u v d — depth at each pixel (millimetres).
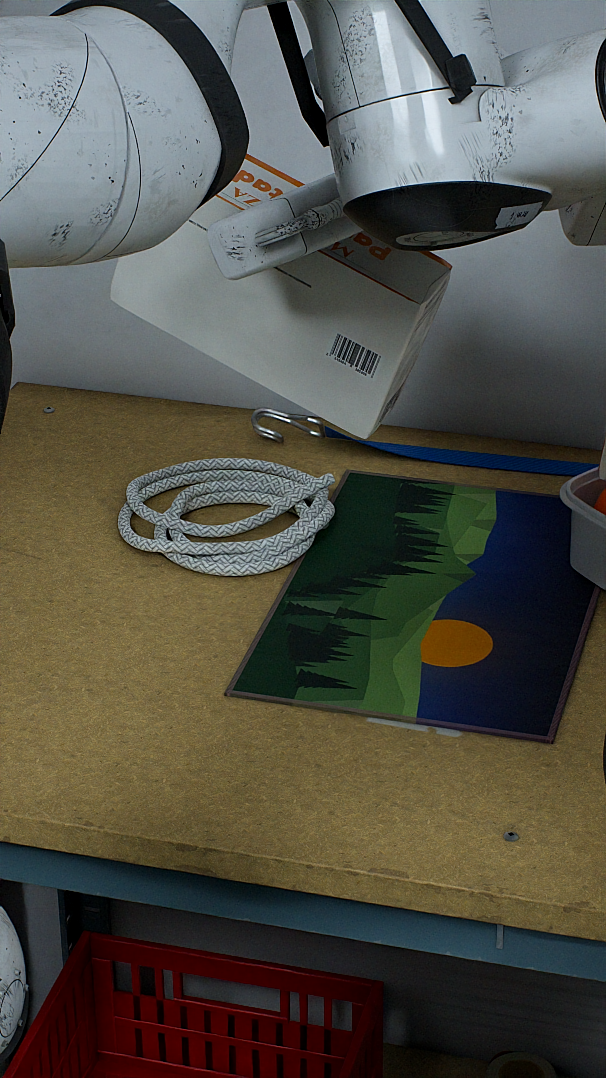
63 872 1586
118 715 1626
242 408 2045
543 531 1845
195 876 1556
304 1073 2254
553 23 1810
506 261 1918
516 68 1230
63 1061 2212
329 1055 2233
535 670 1669
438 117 1168
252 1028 2244
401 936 1534
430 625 1723
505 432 1995
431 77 1168
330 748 1590
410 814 1523
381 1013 2189
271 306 1464
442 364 1979
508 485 1918
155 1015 2270
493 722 1611
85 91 976
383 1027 2361
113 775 1563
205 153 1031
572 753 1583
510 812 1525
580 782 1553
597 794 1541
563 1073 2327
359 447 1979
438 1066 2324
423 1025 2345
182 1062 2291
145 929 2383
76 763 1576
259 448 1978
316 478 1901
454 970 2300
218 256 1361
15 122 950
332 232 1333
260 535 1847
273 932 2338
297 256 1327
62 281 2039
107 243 1018
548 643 1700
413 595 1761
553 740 1594
